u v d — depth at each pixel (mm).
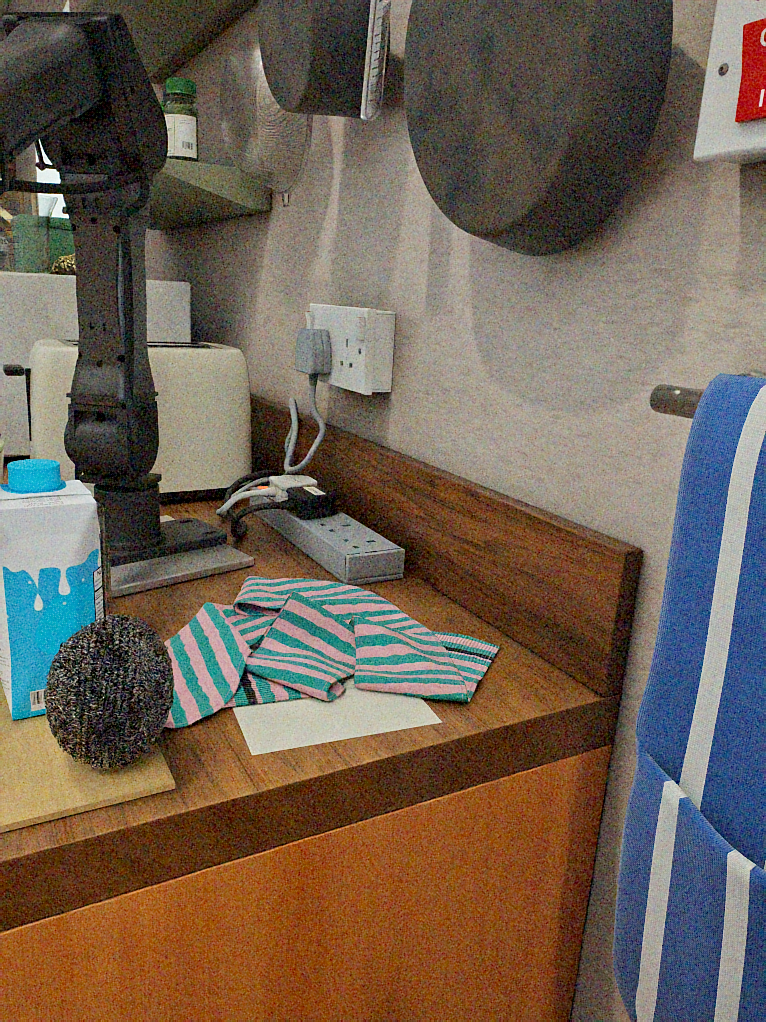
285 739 473
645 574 526
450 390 714
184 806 408
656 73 437
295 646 576
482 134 522
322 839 455
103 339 672
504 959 569
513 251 592
